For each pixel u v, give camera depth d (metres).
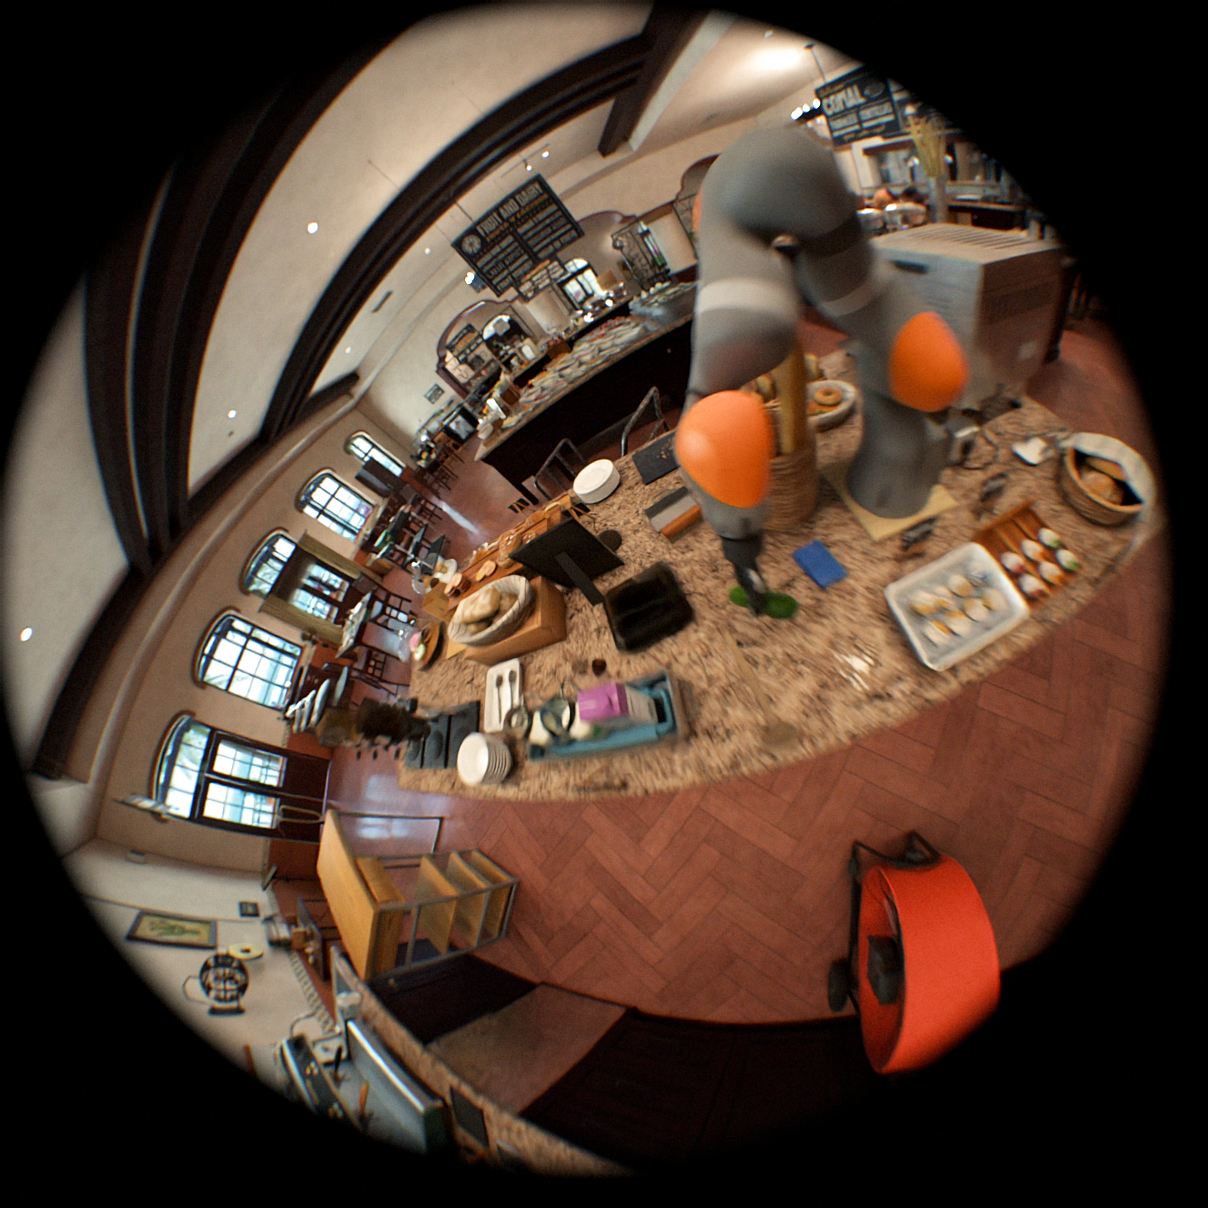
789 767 1.048
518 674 0.965
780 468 0.535
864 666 0.454
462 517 4.915
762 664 0.593
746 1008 0.485
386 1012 0.445
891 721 0.379
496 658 1.045
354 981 0.580
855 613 0.509
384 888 0.899
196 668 2.505
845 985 0.316
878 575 0.504
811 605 0.580
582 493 1.191
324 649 4.762
